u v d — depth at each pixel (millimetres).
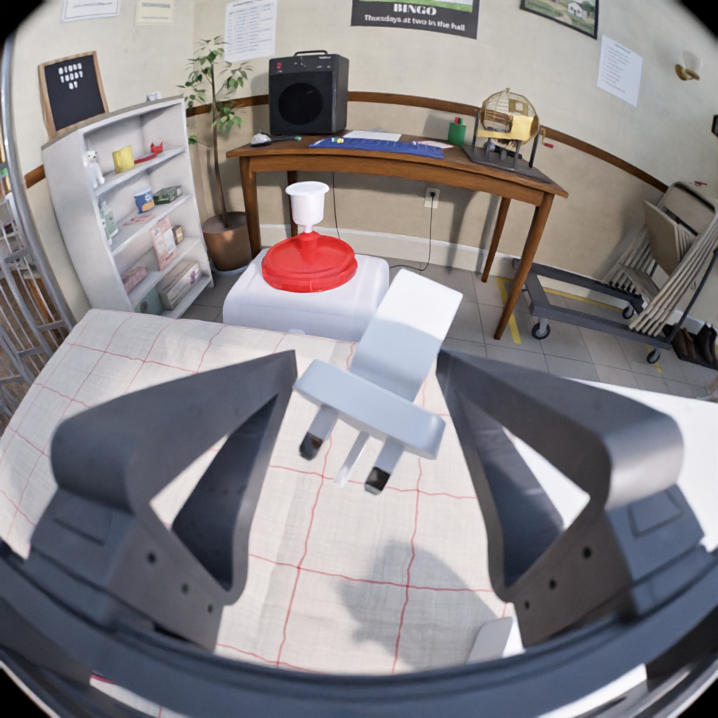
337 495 191
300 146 942
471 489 195
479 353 1351
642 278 1317
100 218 737
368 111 1283
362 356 93
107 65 577
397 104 1233
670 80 587
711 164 797
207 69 1011
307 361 257
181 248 1306
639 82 720
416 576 156
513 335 1448
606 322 1315
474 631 130
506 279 1801
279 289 731
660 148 942
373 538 172
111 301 980
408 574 157
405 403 88
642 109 834
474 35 878
